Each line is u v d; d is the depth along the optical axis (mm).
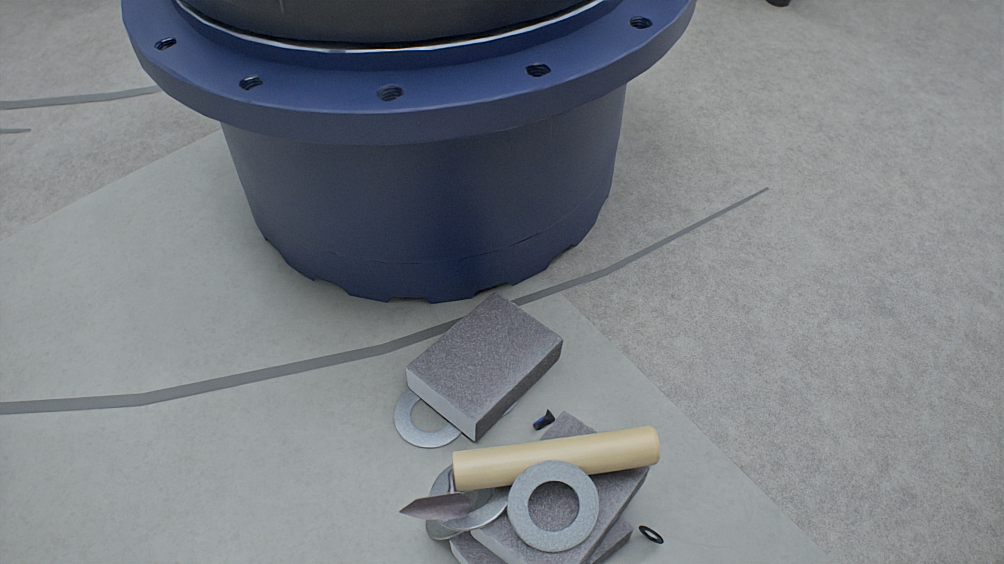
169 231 671
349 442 538
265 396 561
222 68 433
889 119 789
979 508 498
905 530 491
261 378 571
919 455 529
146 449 529
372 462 529
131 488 508
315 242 581
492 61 434
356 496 511
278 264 646
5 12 950
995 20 951
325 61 424
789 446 537
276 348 590
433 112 409
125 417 545
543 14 431
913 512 499
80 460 520
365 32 409
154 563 473
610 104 567
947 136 774
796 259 655
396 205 526
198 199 697
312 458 529
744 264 650
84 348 585
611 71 442
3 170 729
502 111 421
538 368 557
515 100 419
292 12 396
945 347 593
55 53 872
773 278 640
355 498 510
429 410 557
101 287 627
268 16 410
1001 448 530
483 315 577
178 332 598
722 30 892
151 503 501
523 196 553
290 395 563
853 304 622
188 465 522
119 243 661
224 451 530
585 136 556
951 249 665
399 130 416
